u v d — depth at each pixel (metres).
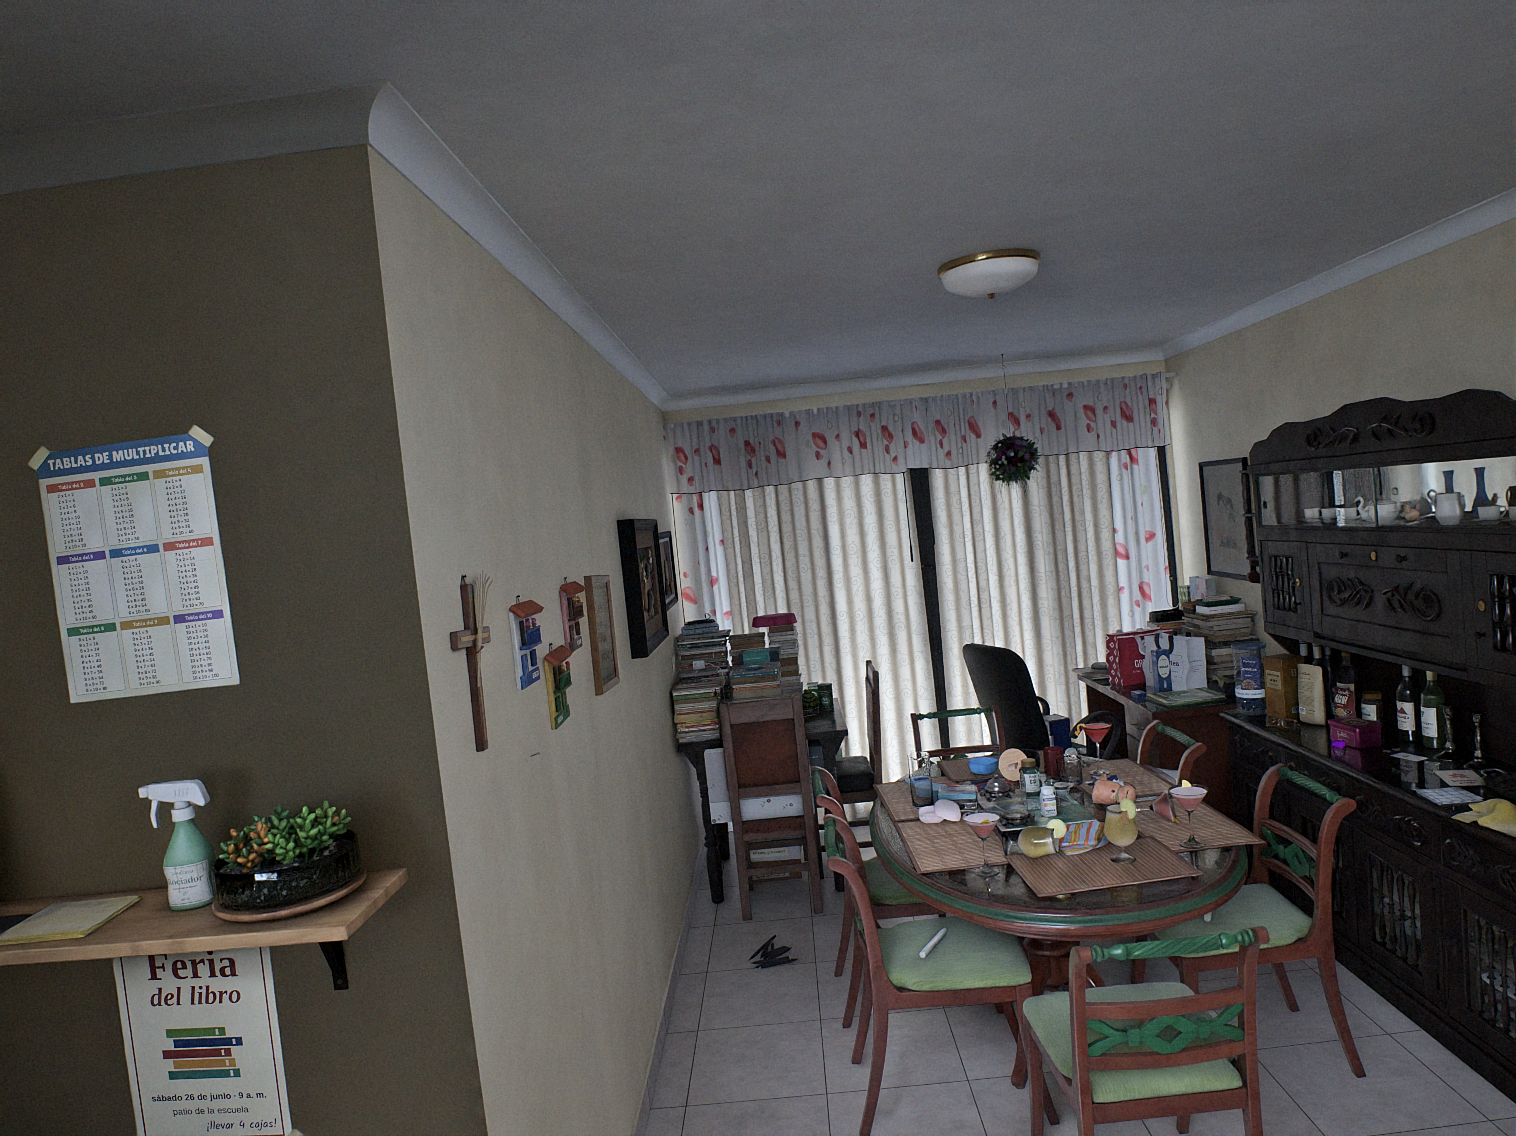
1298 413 4.079
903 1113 2.804
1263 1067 2.820
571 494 2.793
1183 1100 2.091
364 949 1.574
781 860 4.724
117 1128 1.597
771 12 1.371
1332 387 3.806
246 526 1.544
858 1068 3.061
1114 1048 2.232
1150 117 1.915
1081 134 1.976
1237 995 2.059
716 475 5.313
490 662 1.882
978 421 5.275
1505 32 1.644
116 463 1.542
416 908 1.569
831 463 5.297
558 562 2.544
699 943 4.117
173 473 1.541
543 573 2.372
